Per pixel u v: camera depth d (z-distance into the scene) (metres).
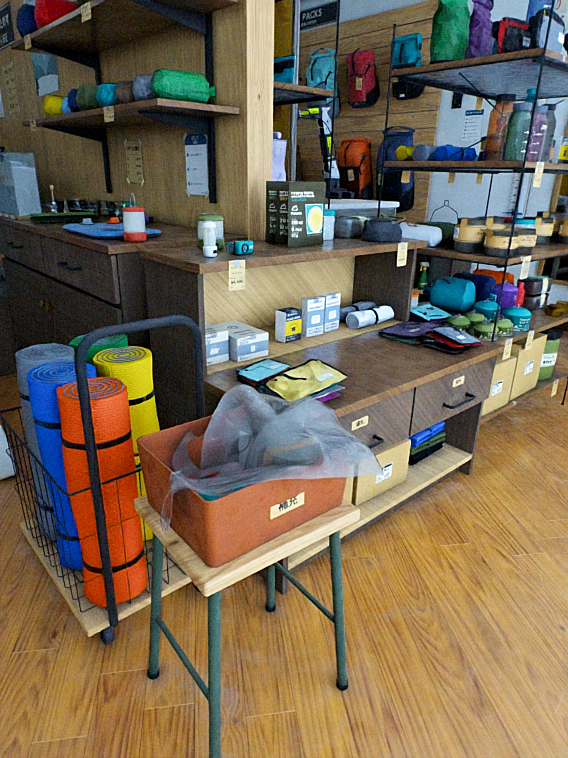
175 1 1.565
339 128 4.800
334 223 1.837
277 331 1.684
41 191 3.270
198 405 1.097
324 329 1.795
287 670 1.131
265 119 1.721
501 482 1.851
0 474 1.764
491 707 1.062
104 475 1.041
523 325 2.011
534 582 1.395
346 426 1.270
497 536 1.571
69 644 1.180
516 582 1.393
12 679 1.096
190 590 1.340
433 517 1.652
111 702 1.054
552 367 2.366
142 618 1.253
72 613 1.262
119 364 1.175
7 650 1.162
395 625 1.251
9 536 1.520
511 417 2.359
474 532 1.586
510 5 3.513
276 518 0.828
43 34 1.988
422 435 1.764
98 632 1.177
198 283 1.292
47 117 2.122
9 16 2.991
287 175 2.437
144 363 1.211
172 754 0.962
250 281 1.744
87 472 1.032
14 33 2.994
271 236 1.672
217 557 0.772
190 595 1.325
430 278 4.470
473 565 1.451
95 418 0.998
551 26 1.554
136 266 1.590
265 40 1.635
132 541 1.134
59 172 2.976
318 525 0.886
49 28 1.912
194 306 1.328
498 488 1.815
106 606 1.153
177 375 1.486
